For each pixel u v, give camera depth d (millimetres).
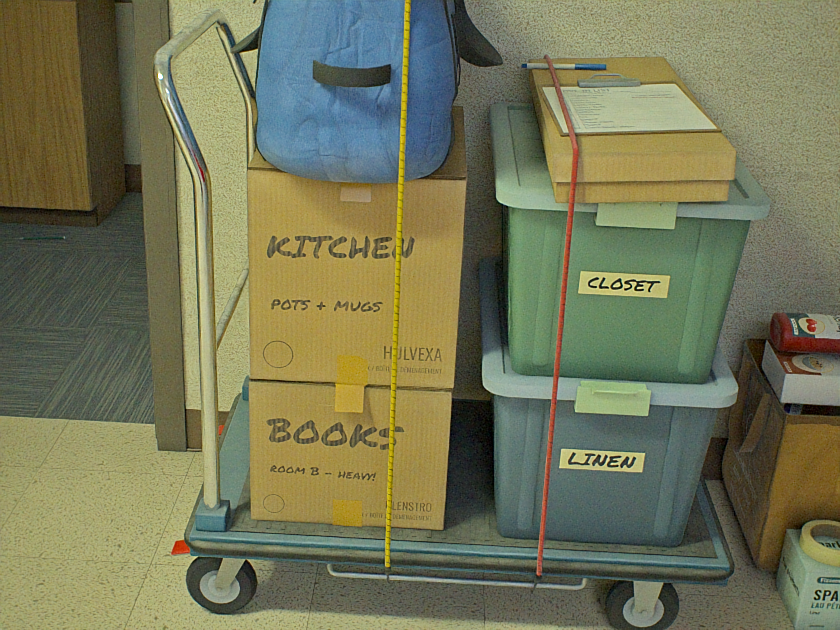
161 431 2500
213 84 2208
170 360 2431
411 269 1761
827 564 2028
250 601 2068
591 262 1714
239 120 2234
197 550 1904
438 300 1780
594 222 1684
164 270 2351
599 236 1694
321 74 1537
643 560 1897
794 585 2067
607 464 1850
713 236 1685
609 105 1795
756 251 2303
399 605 2076
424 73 1564
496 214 2292
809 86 2171
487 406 2346
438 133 1620
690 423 1811
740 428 2291
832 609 2038
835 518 2134
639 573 1888
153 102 2214
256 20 2158
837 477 2099
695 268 1710
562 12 2133
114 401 2711
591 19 2136
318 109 1574
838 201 2257
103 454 2497
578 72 2029
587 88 1901
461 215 1725
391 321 1795
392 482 1807
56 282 3332
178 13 2158
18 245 3581
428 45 1559
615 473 1860
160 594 2076
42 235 3668
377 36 1548
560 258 1713
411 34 1549
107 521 2272
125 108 3976
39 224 3756
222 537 1907
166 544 2212
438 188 1709
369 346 1813
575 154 1571
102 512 2300
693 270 1714
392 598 2093
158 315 2391
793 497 2114
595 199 1608
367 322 1796
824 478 2101
